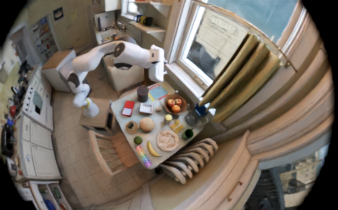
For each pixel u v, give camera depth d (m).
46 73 0.996
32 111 0.558
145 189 0.849
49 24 0.729
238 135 0.662
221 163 0.496
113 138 0.982
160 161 0.701
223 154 0.617
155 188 0.796
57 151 0.921
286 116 0.227
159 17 0.781
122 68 0.433
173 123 0.894
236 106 0.498
